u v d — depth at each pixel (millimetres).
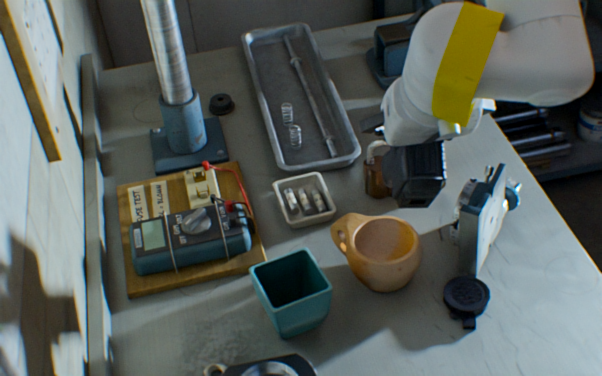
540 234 1215
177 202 1311
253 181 1360
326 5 2417
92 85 1539
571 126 2661
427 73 665
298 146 1405
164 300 1174
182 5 2314
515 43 661
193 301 1168
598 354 1046
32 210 908
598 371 1026
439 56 657
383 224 1170
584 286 1133
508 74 658
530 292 1132
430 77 666
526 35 659
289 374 1011
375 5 2420
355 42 1670
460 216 1087
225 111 1509
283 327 1057
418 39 665
